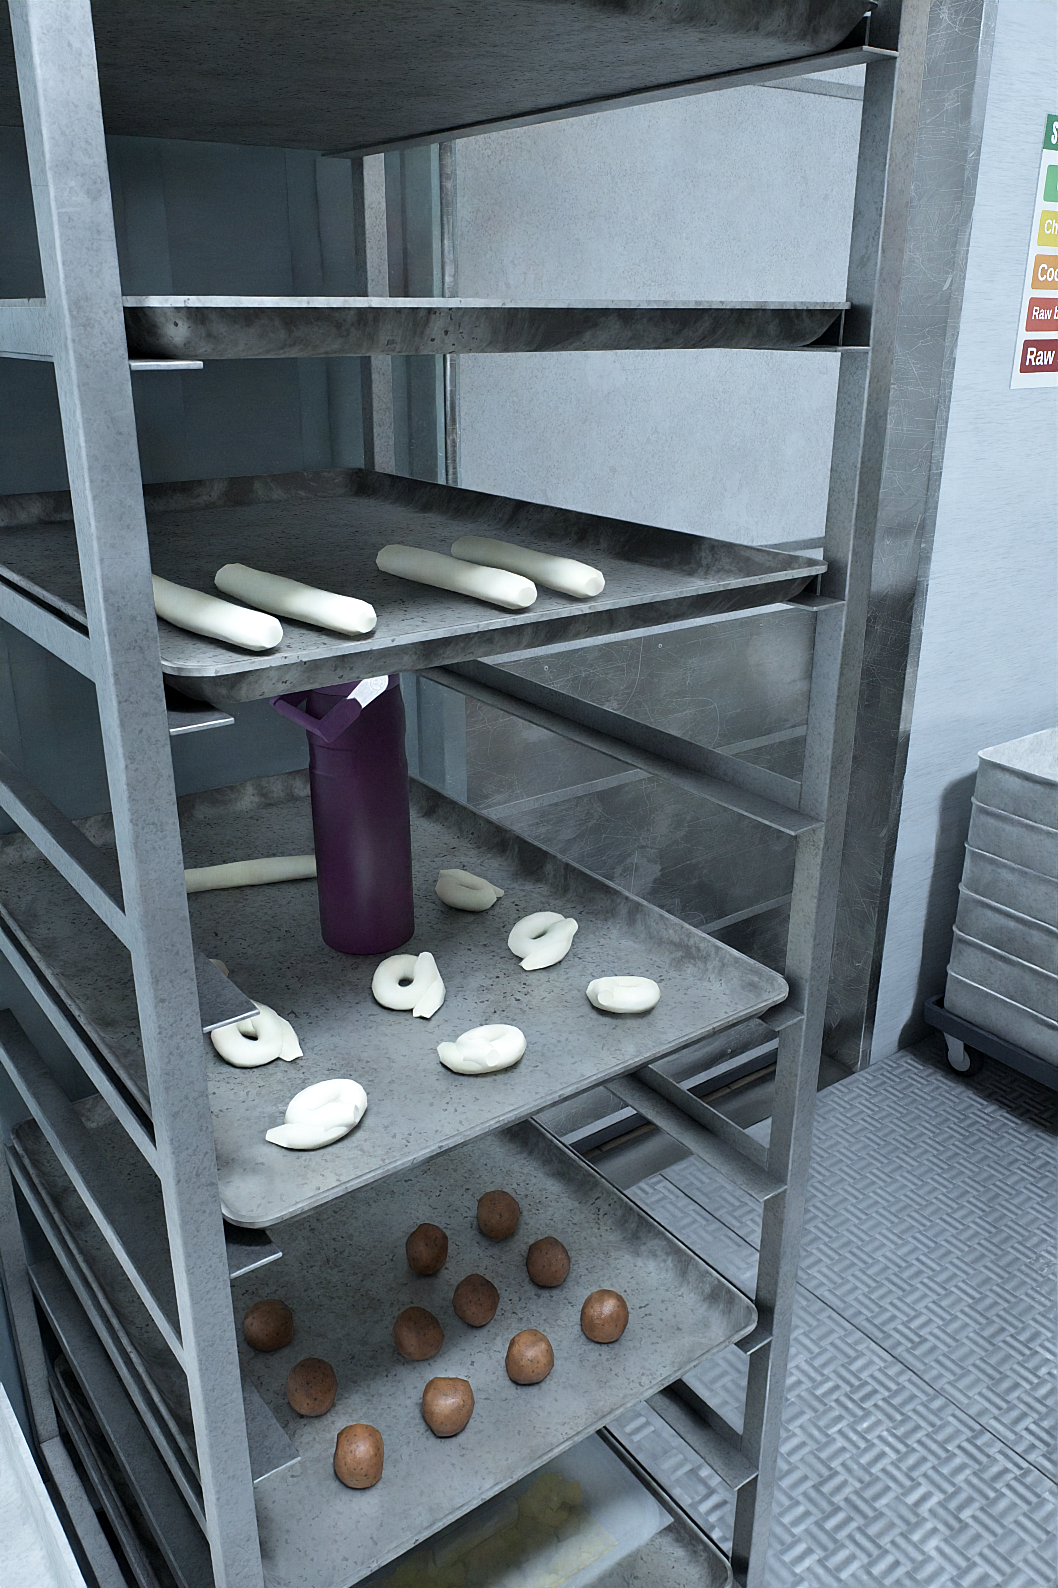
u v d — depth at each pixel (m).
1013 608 2.227
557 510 1.044
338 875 1.006
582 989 0.985
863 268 0.765
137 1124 0.787
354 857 0.997
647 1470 1.290
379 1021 0.940
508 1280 1.130
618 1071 0.839
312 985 0.989
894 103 0.724
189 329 0.535
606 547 0.987
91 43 0.471
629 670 1.863
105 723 0.571
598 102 0.875
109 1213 0.977
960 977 2.281
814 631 2.087
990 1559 1.450
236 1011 0.650
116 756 0.568
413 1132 0.813
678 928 1.034
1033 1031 2.179
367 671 0.642
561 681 1.791
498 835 1.229
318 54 0.726
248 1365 1.038
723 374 1.799
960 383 1.951
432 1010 0.945
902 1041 2.452
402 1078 0.870
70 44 0.467
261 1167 0.779
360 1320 1.085
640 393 1.720
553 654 1.767
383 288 1.244
